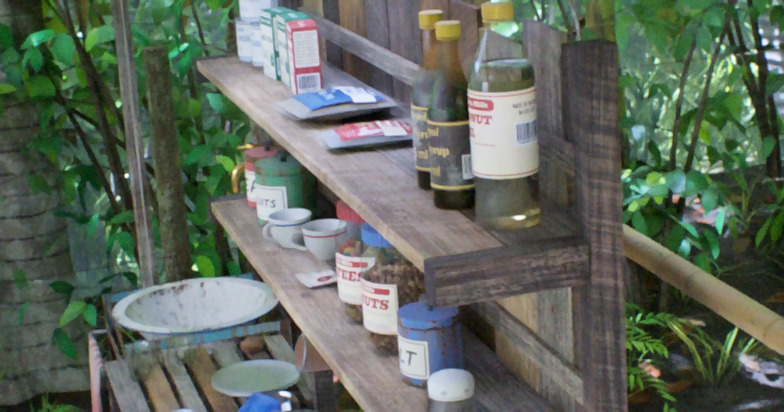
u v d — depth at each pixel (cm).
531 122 188.8
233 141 521.5
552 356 211.0
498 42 218.1
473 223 196.6
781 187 638.4
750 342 552.4
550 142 200.9
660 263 215.0
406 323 224.0
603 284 186.7
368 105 257.0
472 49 229.1
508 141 187.9
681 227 549.1
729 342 565.2
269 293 430.9
